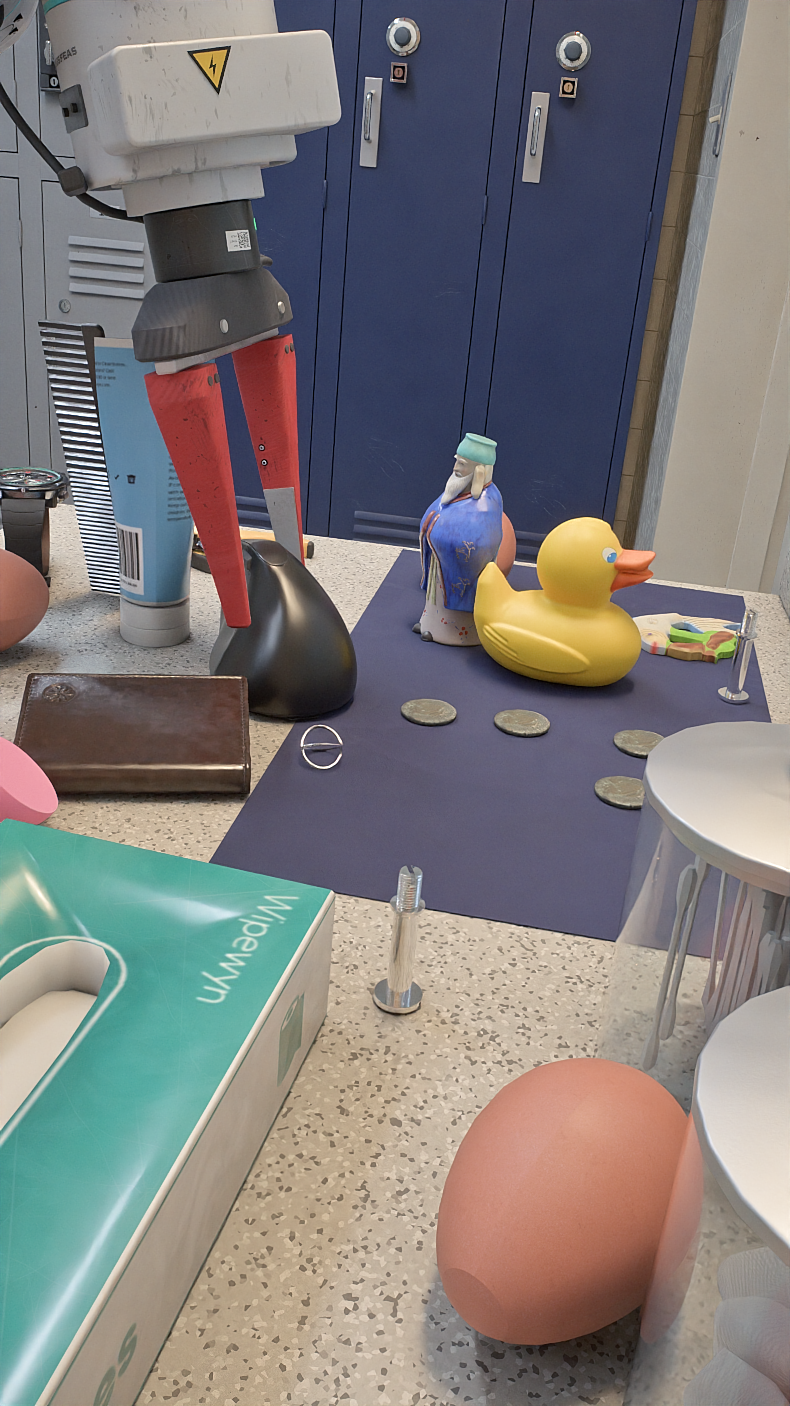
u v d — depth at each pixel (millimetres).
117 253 2406
